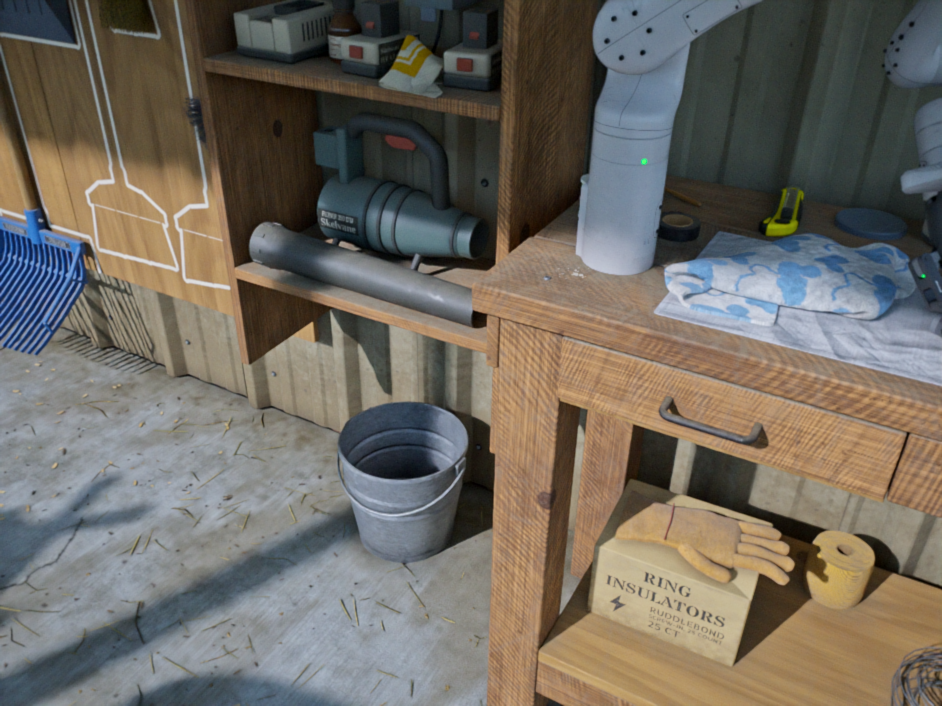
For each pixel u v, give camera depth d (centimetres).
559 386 102.0
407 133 142.0
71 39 186.1
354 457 180.7
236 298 159.6
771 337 90.6
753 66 124.1
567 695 132.5
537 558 121.0
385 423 184.2
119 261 217.6
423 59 120.9
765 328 92.2
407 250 149.5
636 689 125.2
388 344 189.8
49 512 188.3
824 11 114.2
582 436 169.8
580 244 107.1
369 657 155.9
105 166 202.5
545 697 144.7
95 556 177.0
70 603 166.1
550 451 110.2
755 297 95.9
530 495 115.8
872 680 126.9
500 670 138.2
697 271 96.7
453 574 173.7
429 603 167.1
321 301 148.0
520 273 103.5
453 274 154.3
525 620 128.9
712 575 123.0
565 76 124.5
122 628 161.1
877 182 122.9
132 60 181.2
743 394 89.9
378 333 189.3
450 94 118.1
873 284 94.6
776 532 130.2
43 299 224.3
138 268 214.9
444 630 161.4
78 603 166.2
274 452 207.3
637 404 97.4
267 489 195.6
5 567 174.1
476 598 168.3
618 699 126.7
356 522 186.5
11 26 195.2
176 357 231.2
